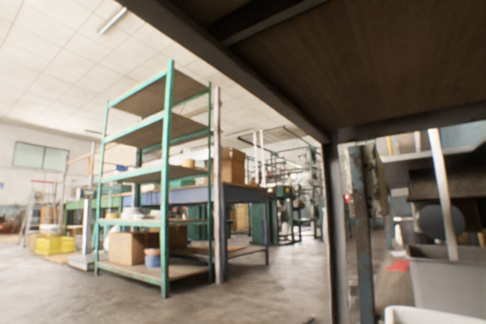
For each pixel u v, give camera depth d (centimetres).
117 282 177.2
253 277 194.9
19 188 707.6
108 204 303.2
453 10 24.5
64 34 360.4
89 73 467.3
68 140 841.6
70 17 329.5
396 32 27.3
